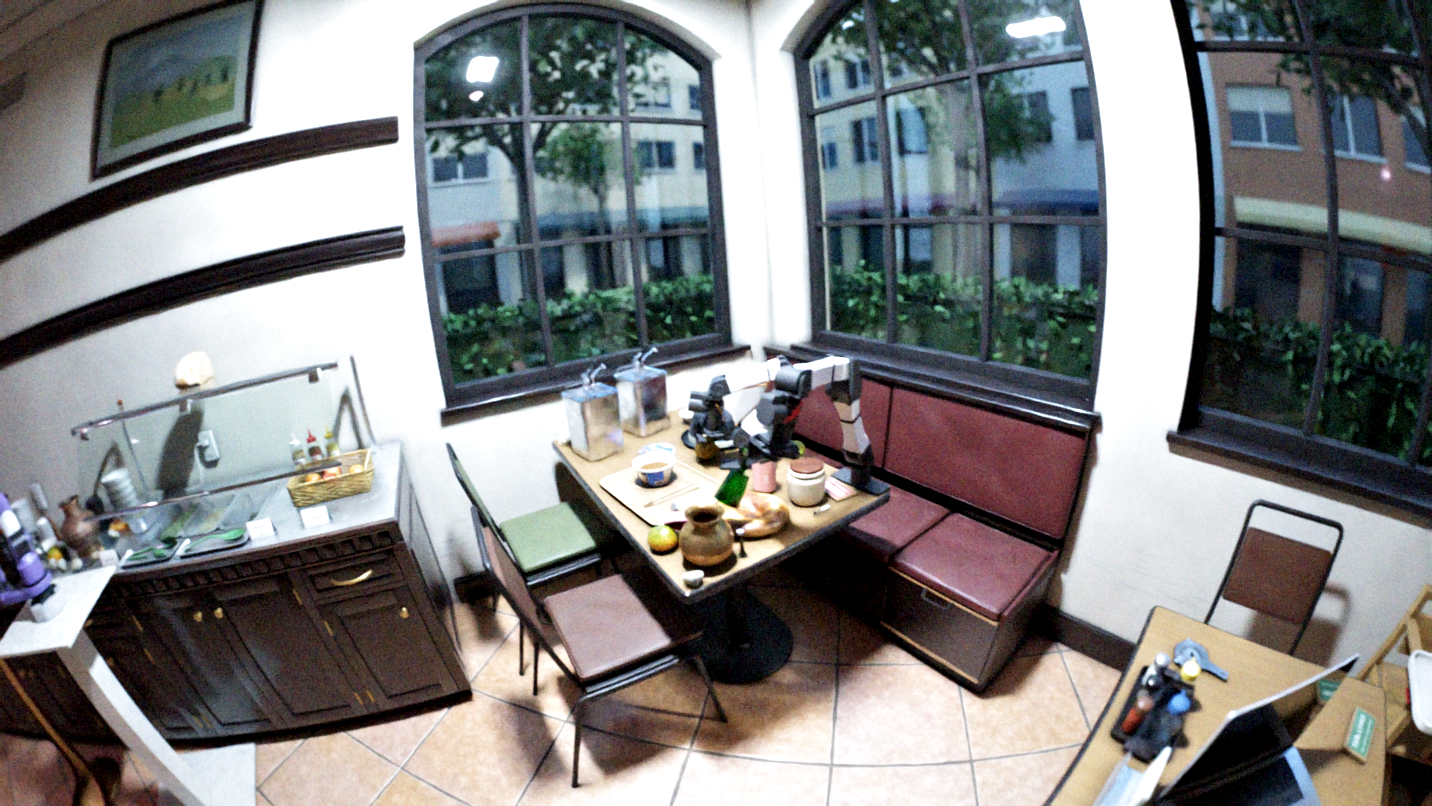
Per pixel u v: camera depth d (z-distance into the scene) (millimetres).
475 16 1623
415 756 1105
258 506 1249
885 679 1443
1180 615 644
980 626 1228
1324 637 454
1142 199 995
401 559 1210
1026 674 1293
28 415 617
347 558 1113
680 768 1174
